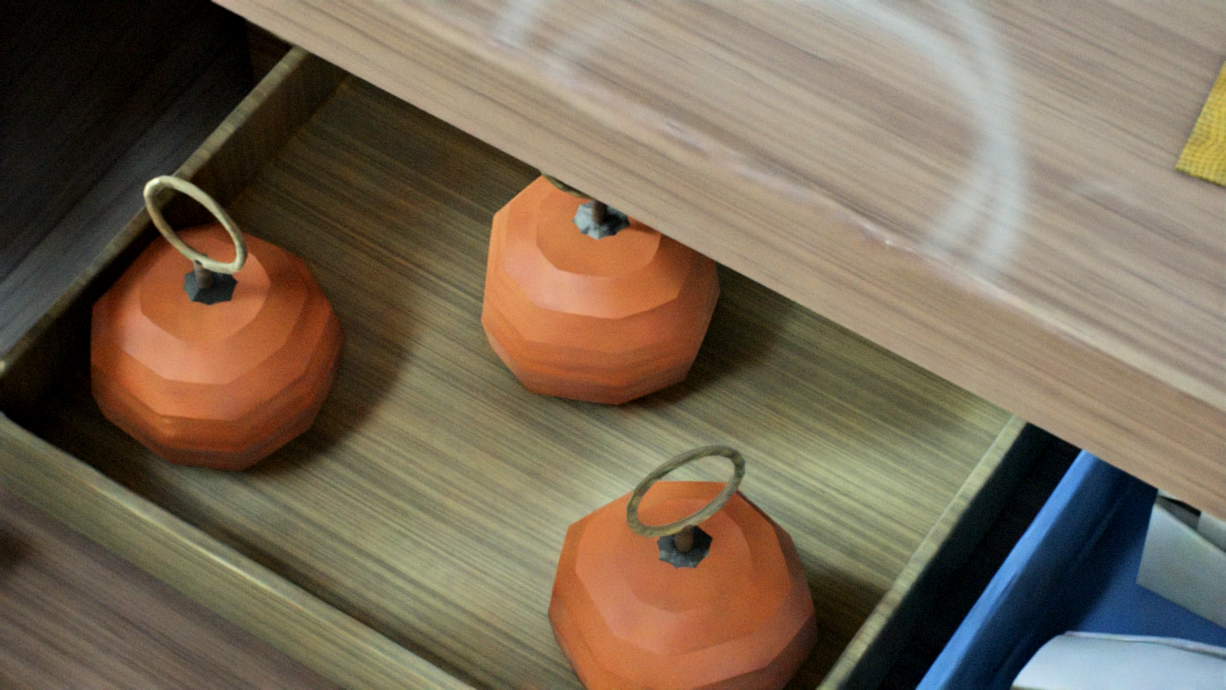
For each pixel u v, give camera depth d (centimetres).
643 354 102.0
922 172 48.5
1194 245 47.7
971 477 100.5
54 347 104.5
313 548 102.6
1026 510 104.2
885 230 48.0
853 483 104.0
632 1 50.4
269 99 109.4
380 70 52.0
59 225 144.0
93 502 101.0
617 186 50.5
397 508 103.4
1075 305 47.1
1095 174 48.5
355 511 103.4
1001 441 101.2
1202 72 49.6
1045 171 48.5
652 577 95.0
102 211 144.5
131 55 149.6
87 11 151.2
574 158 50.6
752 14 50.3
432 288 108.4
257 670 100.8
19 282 142.2
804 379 106.3
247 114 108.8
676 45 49.9
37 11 151.2
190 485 103.9
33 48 149.9
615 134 49.5
